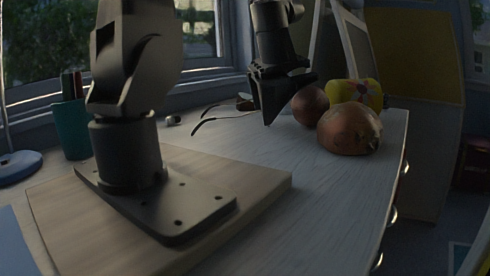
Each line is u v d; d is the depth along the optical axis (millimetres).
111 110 176
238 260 152
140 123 190
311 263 142
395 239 1027
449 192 1293
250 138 411
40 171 299
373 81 458
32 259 125
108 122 185
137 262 127
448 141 930
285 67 395
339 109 325
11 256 119
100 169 191
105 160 185
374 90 445
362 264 132
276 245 164
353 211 192
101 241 143
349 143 299
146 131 196
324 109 428
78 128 336
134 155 190
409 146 1081
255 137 415
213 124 517
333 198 217
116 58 171
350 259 139
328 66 889
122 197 185
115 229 158
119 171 187
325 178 257
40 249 141
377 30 1260
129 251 137
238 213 180
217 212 169
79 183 230
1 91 280
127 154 186
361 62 784
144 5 172
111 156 183
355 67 685
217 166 267
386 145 334
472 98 1332
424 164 1039
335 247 153
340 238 162
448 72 930
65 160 345
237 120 539
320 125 341
